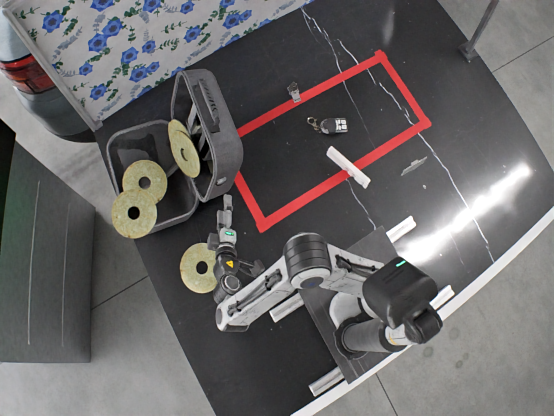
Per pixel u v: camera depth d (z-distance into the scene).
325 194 1.277
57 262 1.585
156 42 1.215
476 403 1.747
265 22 1.435
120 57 1.173
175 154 1.217
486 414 1.729
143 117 1.355
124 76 1.252
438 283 1.200
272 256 1.231
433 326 0.430
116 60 1.173
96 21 1.004
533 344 1.807
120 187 1.213
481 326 1.846
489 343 1.822
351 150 1.313
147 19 1.114
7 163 1.187
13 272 1.249
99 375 1.810
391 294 0.450
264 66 1.397
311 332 1.172
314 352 1.157
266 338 1.169
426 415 1.745
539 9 2.362
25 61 1.158
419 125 1.334
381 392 1.783
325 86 1.373
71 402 1.770
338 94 1.365
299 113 1.348
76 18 0.952
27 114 2.189
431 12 1.460
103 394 1.786
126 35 1.116
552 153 2.077
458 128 1.331
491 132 1.327
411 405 1.761
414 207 1.262
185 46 1.309
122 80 1.261
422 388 1.780
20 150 1.320
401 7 1.464
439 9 1.465
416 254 1.224
